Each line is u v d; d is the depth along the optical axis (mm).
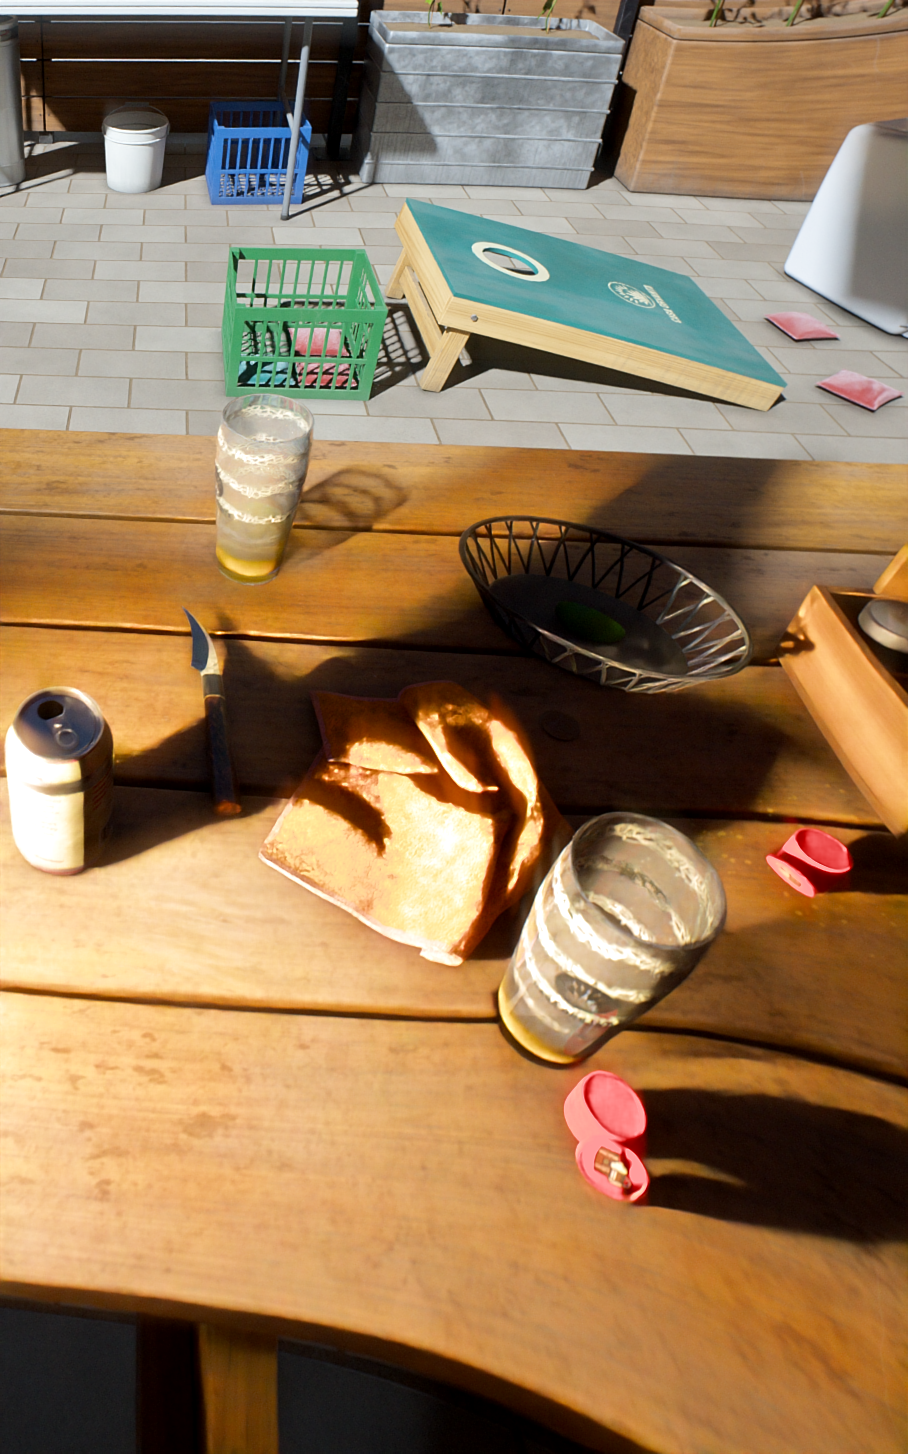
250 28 3703
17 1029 537
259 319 2296
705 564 829
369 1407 944
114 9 2907
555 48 3248
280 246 3178
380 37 3402
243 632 778
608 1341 432
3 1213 462
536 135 3440
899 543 844
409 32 3274
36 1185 472
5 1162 481
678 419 2315
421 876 593
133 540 871
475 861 575
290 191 3292
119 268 3073
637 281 2606
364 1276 439
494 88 3356
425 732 668
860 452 2192
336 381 2425
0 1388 949
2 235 3305
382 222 3320
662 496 907
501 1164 473
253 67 3791
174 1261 445
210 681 718
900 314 2587
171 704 719
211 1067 518
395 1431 936
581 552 847
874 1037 525
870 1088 508
